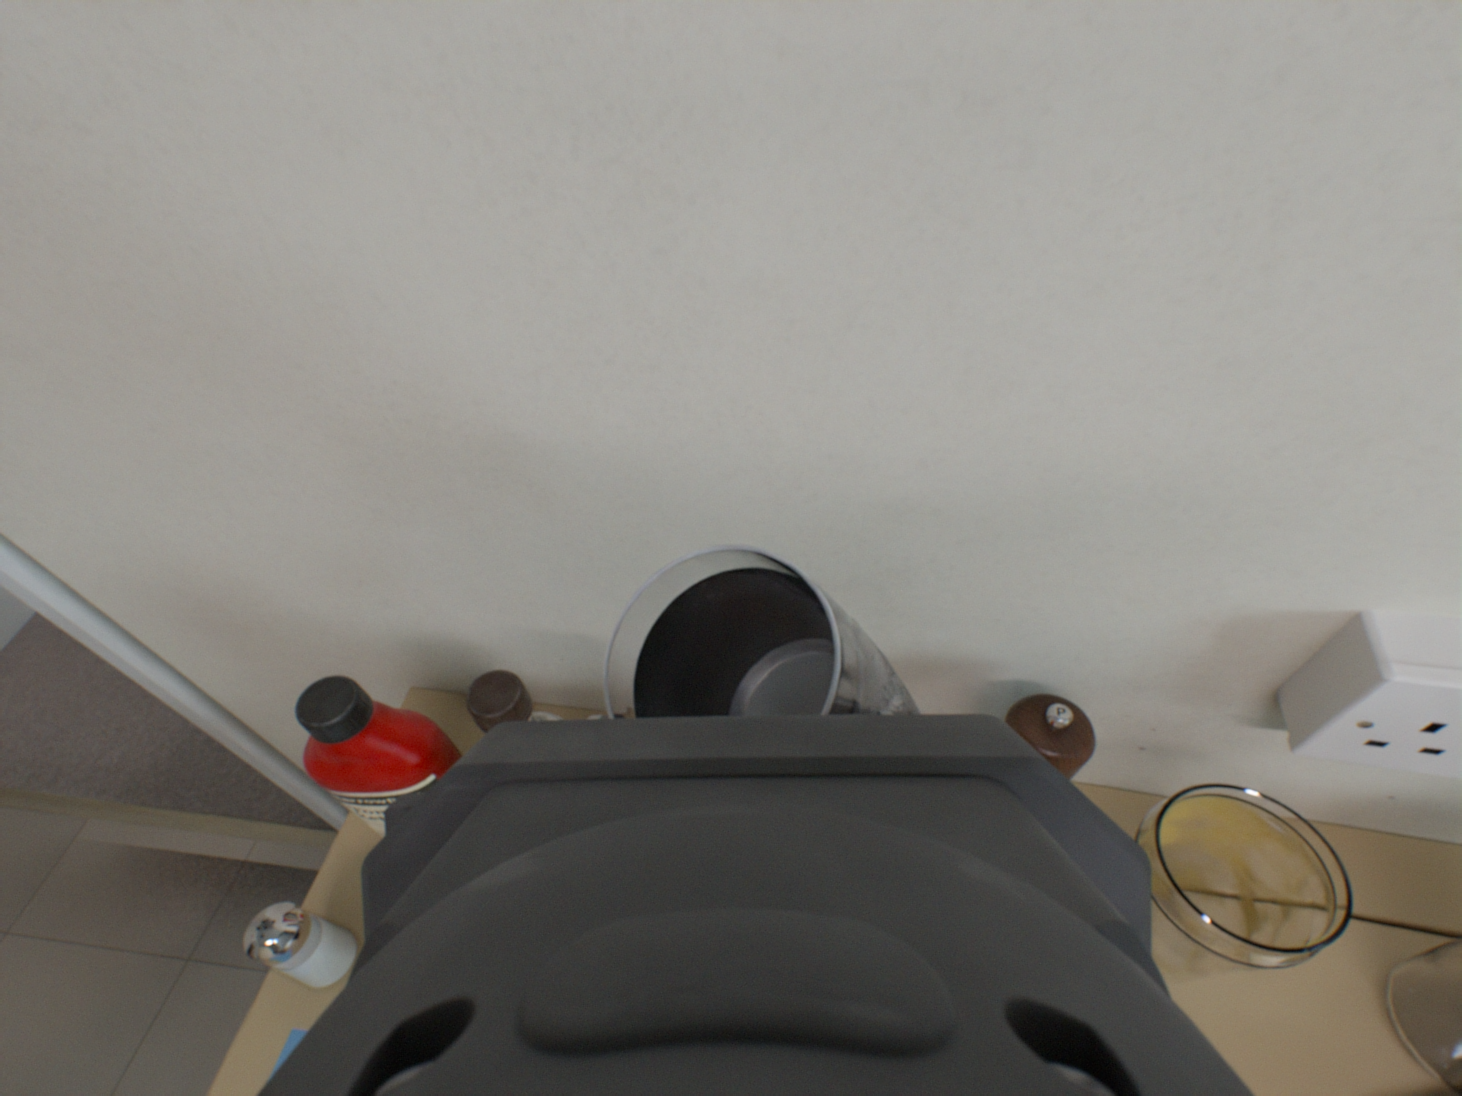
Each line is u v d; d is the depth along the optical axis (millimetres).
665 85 270
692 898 51
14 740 1572
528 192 308
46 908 1381
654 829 62
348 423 435
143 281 383
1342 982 532
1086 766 593
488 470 444
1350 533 373
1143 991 57
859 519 420
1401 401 317
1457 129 247
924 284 308
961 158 271
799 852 57
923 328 323
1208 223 276
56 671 1658
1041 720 466
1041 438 357
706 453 401
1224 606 426
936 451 373
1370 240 273
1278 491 360
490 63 276
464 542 507
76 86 314
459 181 311
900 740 129
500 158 300
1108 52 243
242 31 285
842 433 374
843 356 340
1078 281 298
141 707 1595
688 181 293
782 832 60
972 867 62
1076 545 408
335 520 513
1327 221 271
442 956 54
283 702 784
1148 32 239
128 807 1471
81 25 296
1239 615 430
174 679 758
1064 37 242
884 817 107
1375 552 379
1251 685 477
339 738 466
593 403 388
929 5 241
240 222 346
